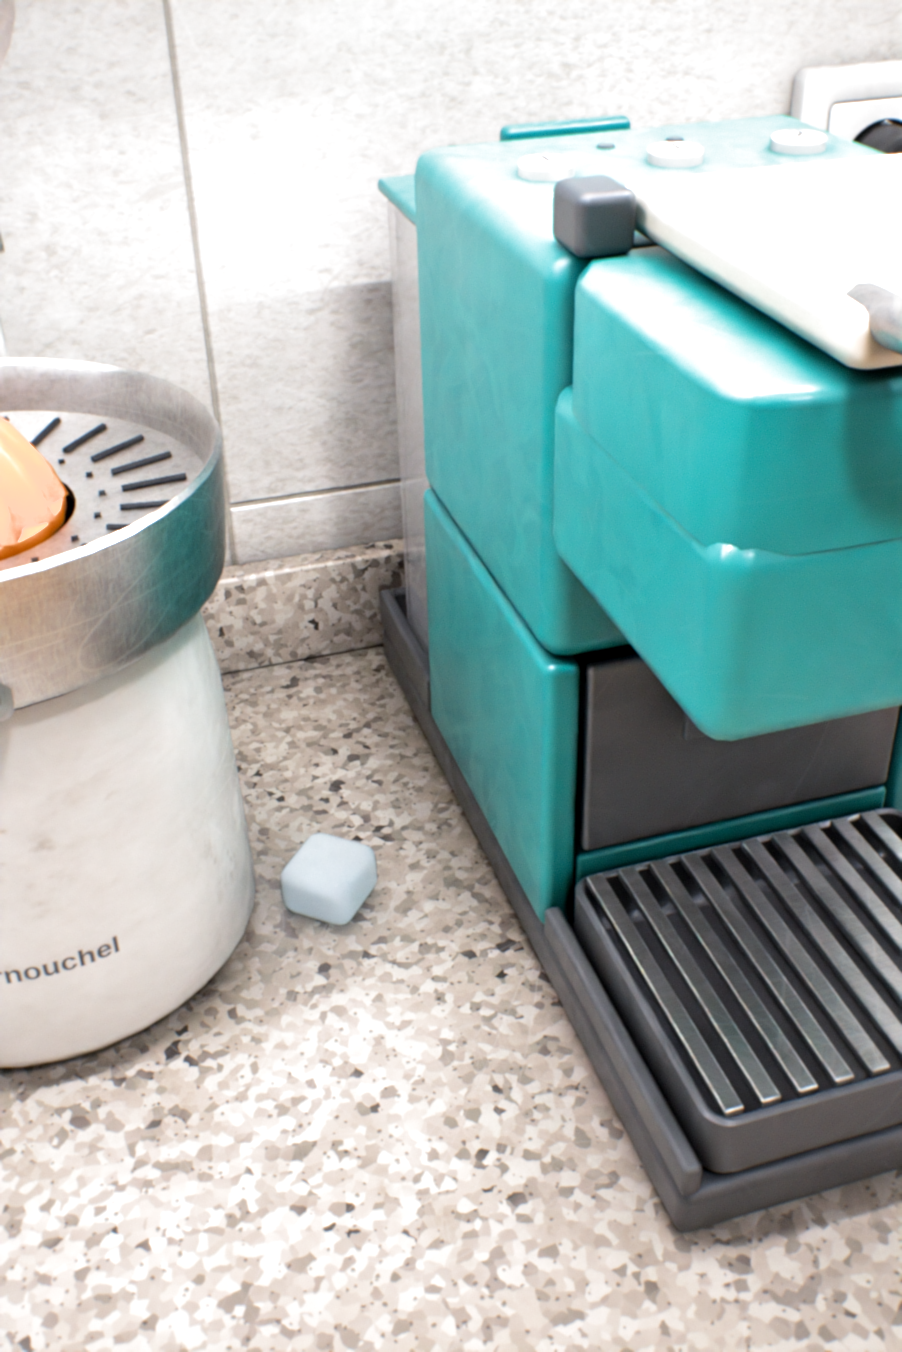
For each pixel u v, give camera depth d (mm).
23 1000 424
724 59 581
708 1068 384
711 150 435
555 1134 425
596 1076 444
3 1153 424
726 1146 376
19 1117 435
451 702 533
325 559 635
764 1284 382
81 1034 438
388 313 595
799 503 280
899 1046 390
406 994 475
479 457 437
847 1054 416
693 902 441
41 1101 440
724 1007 432
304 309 583
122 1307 380
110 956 429
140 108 523
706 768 449
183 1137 427
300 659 655
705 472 284
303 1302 380
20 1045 433
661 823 456
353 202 566
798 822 477
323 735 605
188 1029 464
